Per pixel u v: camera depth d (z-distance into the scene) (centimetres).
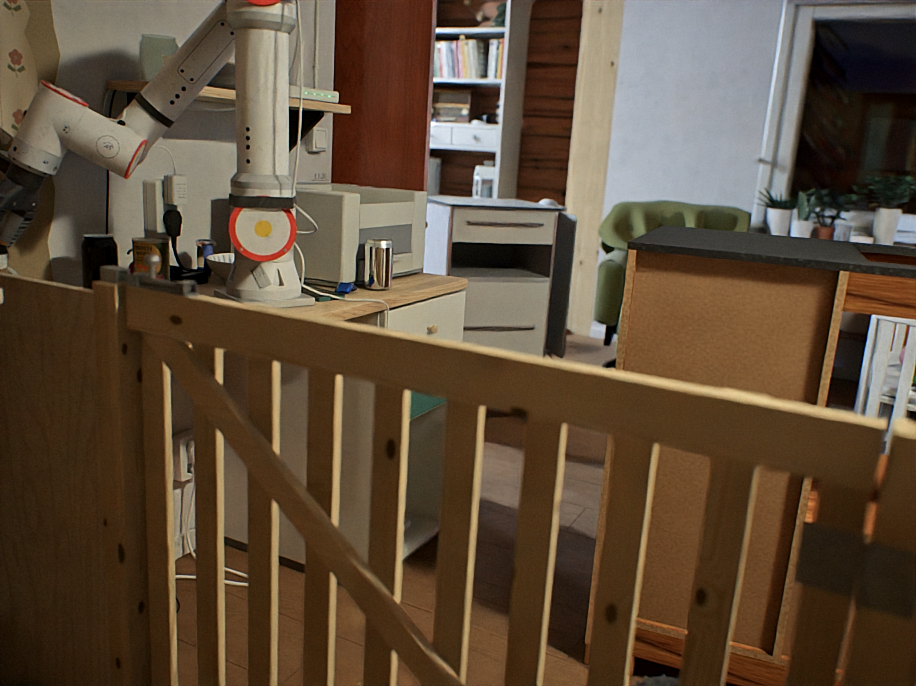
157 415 112.4
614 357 446.3
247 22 133.5
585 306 493.4
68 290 113.9
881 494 67.7
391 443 94.4
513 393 83.2
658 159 457.0
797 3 404.8
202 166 193.2
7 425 126.7
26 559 131.0
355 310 165.4
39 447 123.8
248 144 139.1
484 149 486.6
